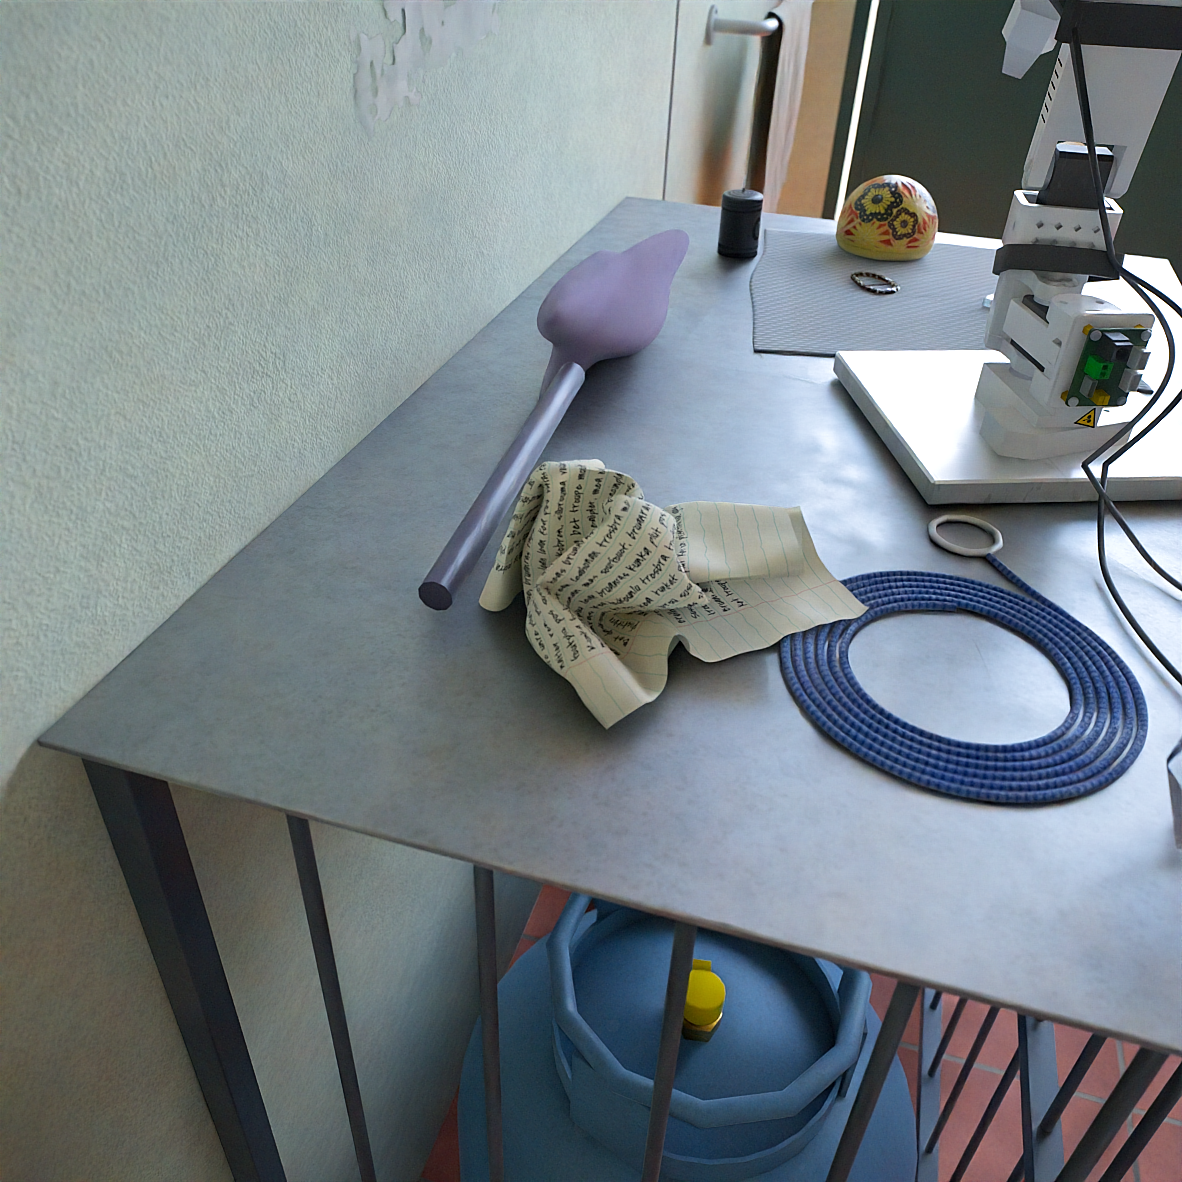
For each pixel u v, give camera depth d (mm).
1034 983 306
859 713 397
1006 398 577
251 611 442
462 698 401
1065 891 335
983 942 318
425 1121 994
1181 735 399
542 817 352
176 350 410
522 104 714
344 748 376
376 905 750
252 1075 558
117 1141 482
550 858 338
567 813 354
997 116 1876
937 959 312
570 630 390
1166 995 305
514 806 356
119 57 351
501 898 1111
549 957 698
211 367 434
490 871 378
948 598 463
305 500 519
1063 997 303
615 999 762
